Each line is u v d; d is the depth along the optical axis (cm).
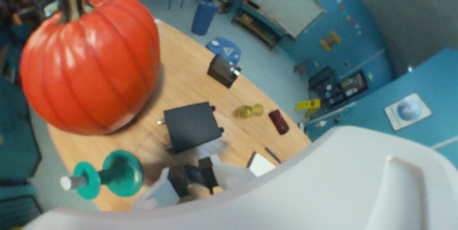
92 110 6.9
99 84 6.6
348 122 125.2
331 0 125.4
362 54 170.5
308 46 272.2
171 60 29.6
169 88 26.5
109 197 11.1
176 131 19.9
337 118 151.4
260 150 31.8
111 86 8.1
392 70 110.0
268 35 268.7
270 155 32.8
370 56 152.9
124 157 15.7
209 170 6.3
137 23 8.1
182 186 5.9
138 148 18.5
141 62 11.0
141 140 19.4
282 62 303.9
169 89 26.4
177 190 5.8
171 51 30.8
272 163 32.0
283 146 36.8
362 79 221.3
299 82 306.8
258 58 240.4
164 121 20.9
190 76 30.6
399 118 40.6
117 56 7.3
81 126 6.4
